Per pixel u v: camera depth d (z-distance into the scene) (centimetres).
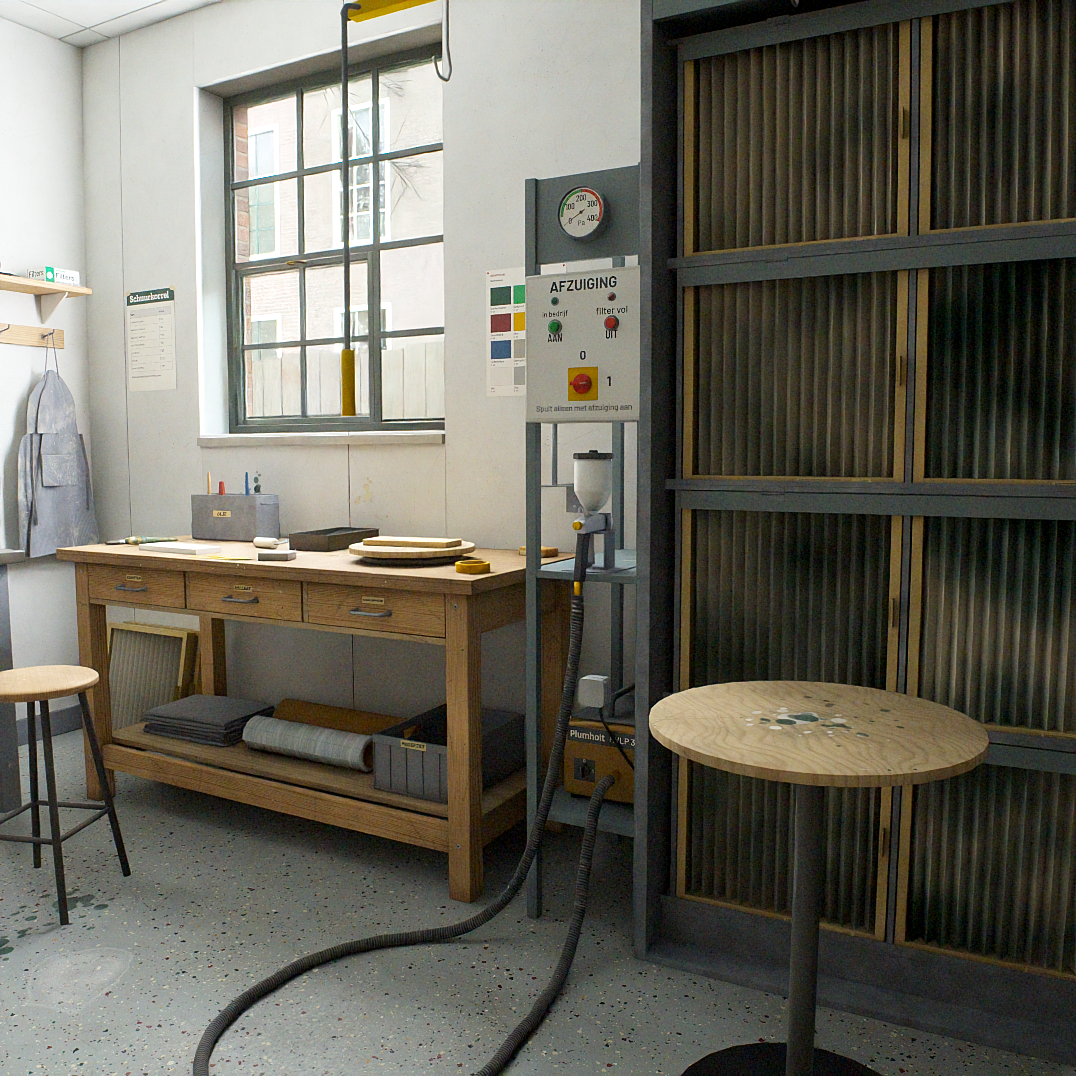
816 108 204.2
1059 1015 191.1
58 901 240.4
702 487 219.1
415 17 319.0
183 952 228.0
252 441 366.4
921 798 202.9
